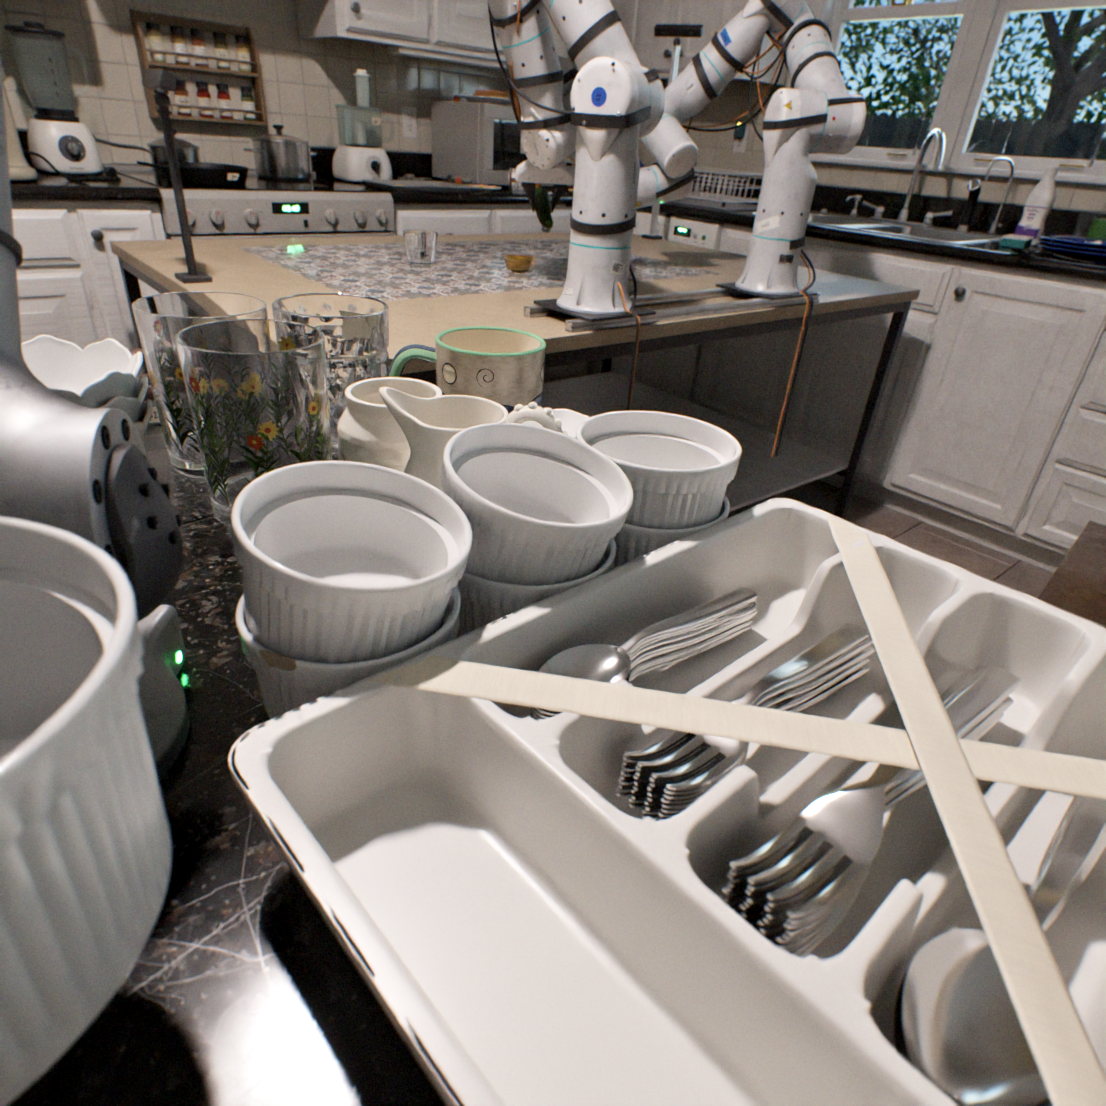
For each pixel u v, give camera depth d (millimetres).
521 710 318
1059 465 2227
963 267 2282
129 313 2232
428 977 219
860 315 2063
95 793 137
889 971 210
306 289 1605
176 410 477
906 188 2892
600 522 317
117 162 2563
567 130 1587
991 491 2385
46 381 477
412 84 3100
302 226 2426
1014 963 182
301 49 2782
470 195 2789
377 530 334
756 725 256
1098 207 2471
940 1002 212
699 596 391
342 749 257
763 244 1779
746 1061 196
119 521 227
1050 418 2203
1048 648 339
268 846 256
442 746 279
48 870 128
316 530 325
